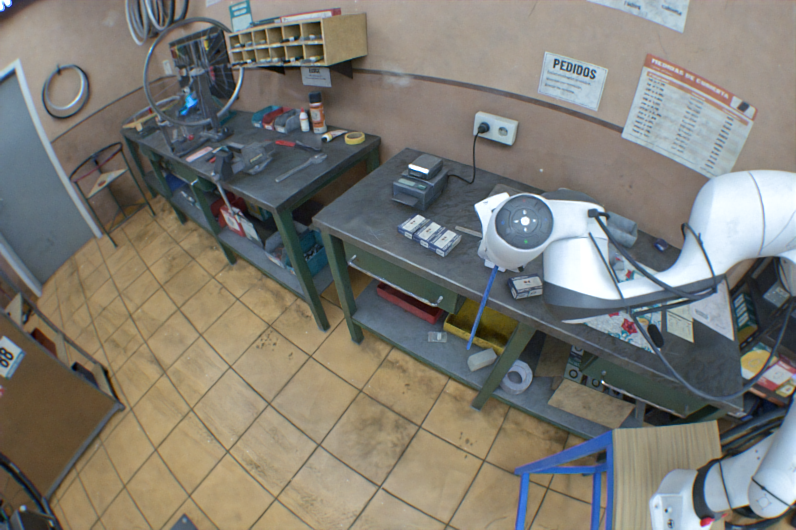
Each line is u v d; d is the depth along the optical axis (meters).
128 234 2.271
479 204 0.516
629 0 0.526
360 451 1.201
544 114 0.928
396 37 1.011
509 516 0.967
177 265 1.988
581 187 1.015
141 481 0.914
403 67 1.089
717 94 0.523
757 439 0.704
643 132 0.757
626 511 0.391
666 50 0.557
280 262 1.530
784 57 0.283
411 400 1.380
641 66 0.637
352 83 1.263
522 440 1.214
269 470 1.102
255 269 1.967
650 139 0.754
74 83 1.410
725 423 0.856
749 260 0.699
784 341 0.496
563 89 0.832
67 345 1.374
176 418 1.209
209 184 1.393
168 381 1.351
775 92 0.370
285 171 1.166
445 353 1.264
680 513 0.306
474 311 1.408
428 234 0.892
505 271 0.823
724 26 0.384
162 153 1.465
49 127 1.352
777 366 0.541
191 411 1.252
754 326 0.661
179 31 1.623
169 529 0.781
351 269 1.971
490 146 1.127
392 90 1.188
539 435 1.223
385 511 1.009
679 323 0.667
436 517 0.989
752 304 0.638
